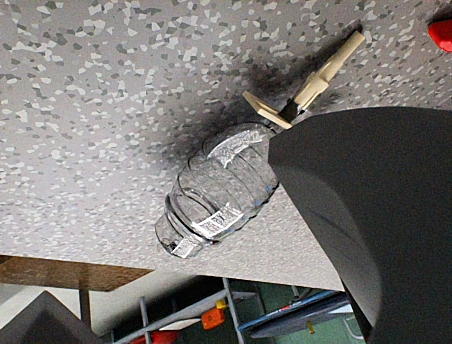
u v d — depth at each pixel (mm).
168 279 3310
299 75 151
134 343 3514
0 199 171
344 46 139
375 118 59
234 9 119
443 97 193
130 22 114
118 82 131
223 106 155
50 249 224
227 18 121
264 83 150
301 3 123
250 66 140
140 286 3273
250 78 146
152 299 3701
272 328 2488
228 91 149
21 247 213
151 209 214
